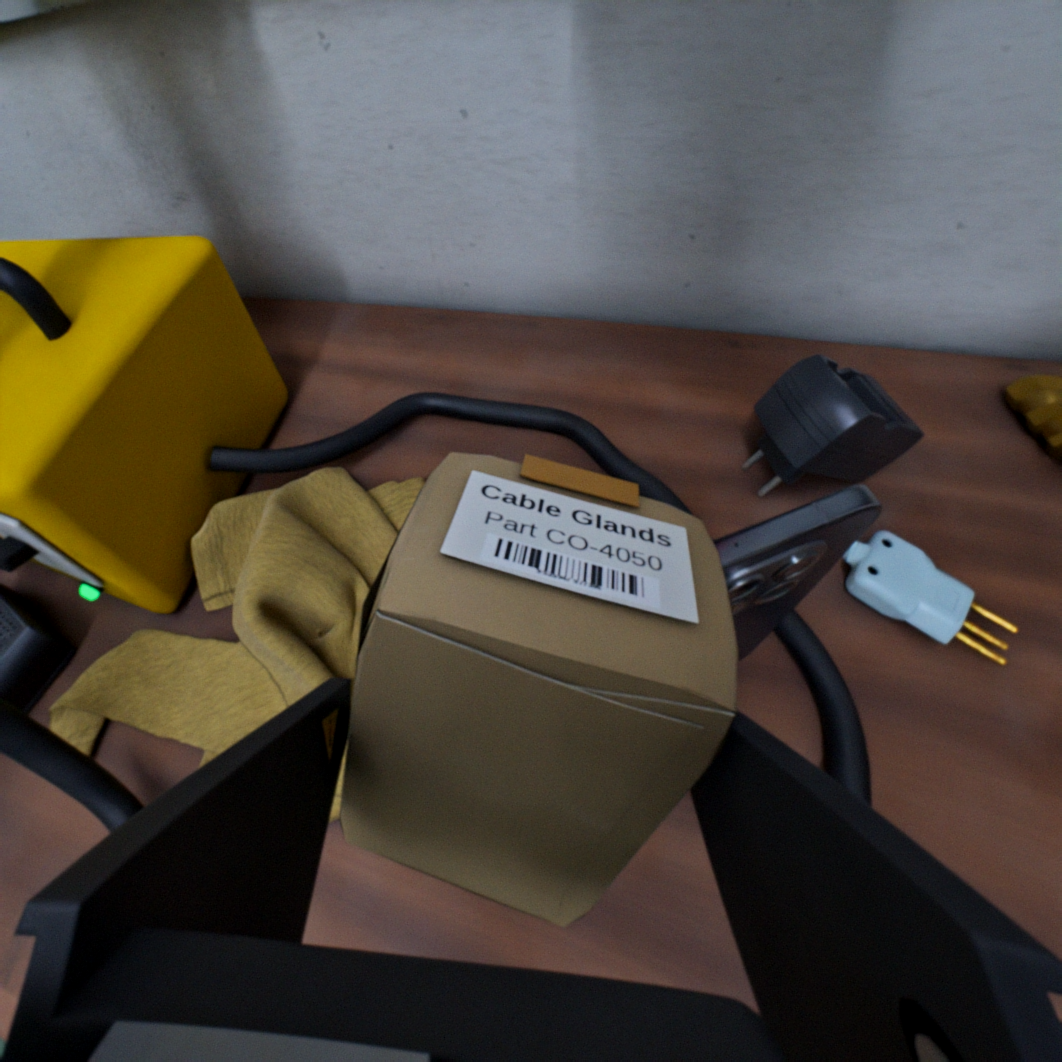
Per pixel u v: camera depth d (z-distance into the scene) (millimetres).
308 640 284
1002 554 258
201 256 308
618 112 313
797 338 390
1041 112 246
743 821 69
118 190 472
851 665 238
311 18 318
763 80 274
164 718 270
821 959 53
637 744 76
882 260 325
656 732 74
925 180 282
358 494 336
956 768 208
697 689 71
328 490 336
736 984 180
